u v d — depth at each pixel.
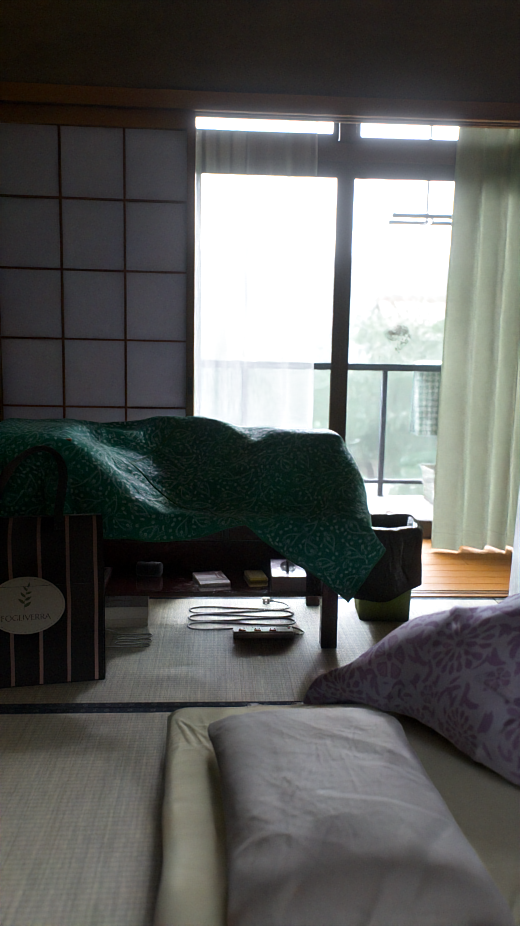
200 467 2.695
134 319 2.961
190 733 1.805
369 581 2.779
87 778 1.774
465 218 3.655
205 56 2.813
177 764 1.668
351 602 3.044
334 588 2.504
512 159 3.687
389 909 1.178
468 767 1.682
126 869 1.471
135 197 2.900
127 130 2.866
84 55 2.789
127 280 2.940
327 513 2.517
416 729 1.846
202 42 2.806
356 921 1.169
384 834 1.265
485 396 3.765
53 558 2.221
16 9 2.756
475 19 2.850
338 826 1.278
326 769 1.441
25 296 2.926
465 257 3.668
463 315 3.696
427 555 3.772
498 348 3.804
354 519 2.492
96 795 1.708
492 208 3.673
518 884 1.321
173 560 2.948
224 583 2.760
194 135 2.854
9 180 2.866
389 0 2.824
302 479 2.628
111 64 2.799
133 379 2.992
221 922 1.213
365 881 1.196
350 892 1.184
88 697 2.178
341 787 1.381
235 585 2.773
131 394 3.000
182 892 1.268
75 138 2.859
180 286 2.954
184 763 1.667
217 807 1.513
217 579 2.794
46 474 2.417
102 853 1.516
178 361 2.993
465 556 3.769
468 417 3.839
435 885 1.196
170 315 2.967
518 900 1.283
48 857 1.502
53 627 2.239
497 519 3.877
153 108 2.826
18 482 2.391
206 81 2.825
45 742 1.930
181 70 2.815
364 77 2.855
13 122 2.826
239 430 2.794
